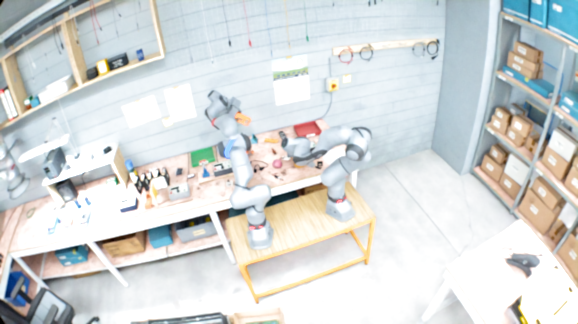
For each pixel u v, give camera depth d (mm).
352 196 2197
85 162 2032
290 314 2098
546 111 3158
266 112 2609
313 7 2178
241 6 2019
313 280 2334
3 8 1143
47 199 2207
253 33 2167
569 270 1683
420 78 2899
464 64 2552
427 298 2037
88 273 2363
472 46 2350
